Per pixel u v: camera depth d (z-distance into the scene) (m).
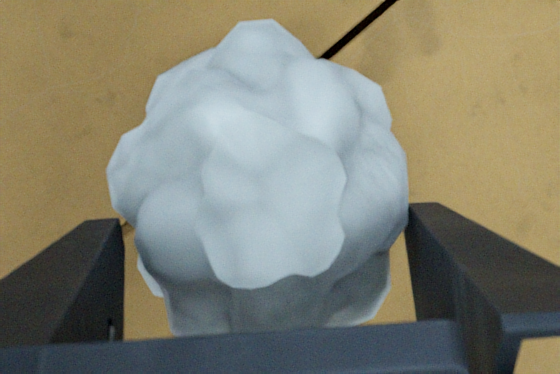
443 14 0.302
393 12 0.299
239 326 0.238
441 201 0.306
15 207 0.288
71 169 0.289
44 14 0.285
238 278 0.224
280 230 0.228
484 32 0.304
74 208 0.290
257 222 0.228
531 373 0.314
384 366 0.151
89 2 0.287
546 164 0.310
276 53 0.240
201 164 0.223
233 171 0.224
